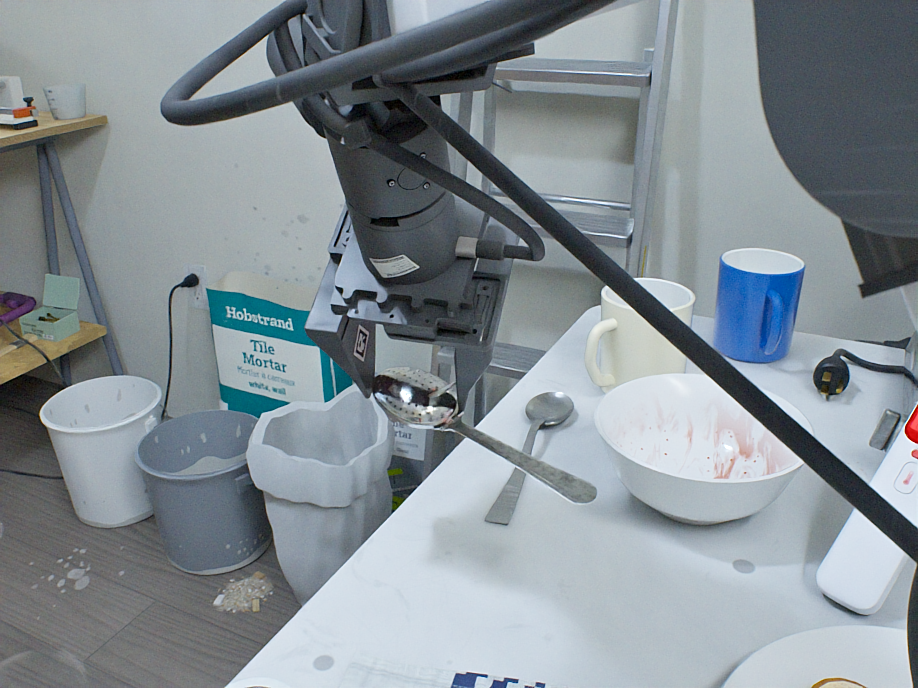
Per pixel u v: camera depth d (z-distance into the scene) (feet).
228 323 5.973
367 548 1.852
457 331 1.533
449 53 0.876
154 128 6.199
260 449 4.675
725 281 2.620
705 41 4.252
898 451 1.686
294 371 5.845
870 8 0.474
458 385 1.644
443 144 1.329
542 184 4.961
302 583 4.951
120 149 6.443
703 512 1.776
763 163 4.348
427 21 0.986
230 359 6.099
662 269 4.820
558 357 2.726
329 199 5.710
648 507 1.971
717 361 0.824
